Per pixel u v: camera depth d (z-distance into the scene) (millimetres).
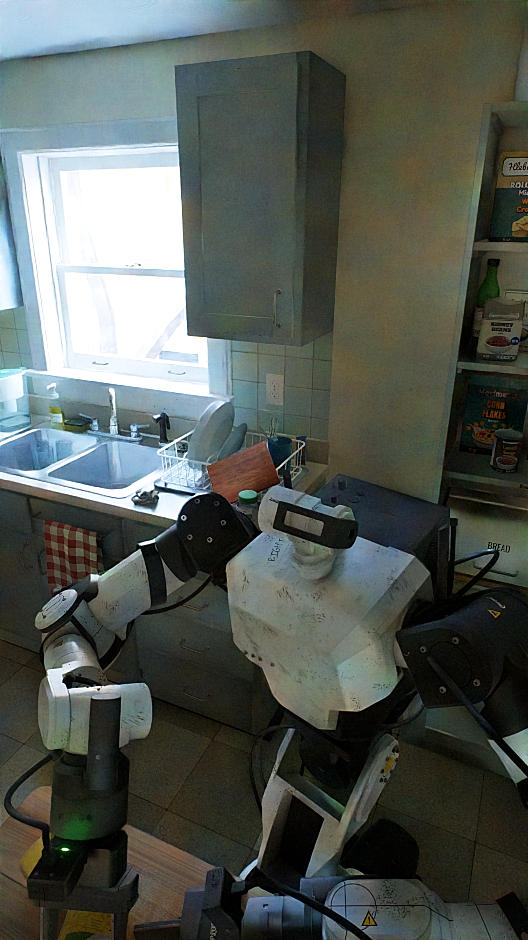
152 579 923
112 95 2037
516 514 1740
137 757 2069
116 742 658
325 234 1779
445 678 632
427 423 1983
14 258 2451
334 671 731
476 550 1717
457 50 1584
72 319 2604
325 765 982
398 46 1637
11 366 2699
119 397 2484
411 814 1874
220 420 1953
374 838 1438
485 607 704
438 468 1708
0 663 2502
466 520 1754
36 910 922
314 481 2054
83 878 658
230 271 1746
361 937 575
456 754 2055
